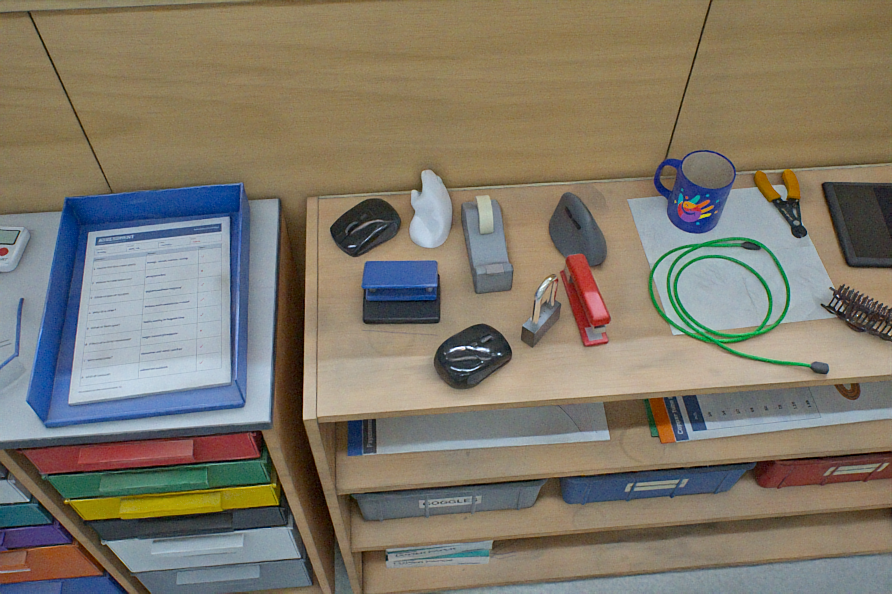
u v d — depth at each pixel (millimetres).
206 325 1205
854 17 1178
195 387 1149
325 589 1714
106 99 1179
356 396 1154
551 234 1312
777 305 1248
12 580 1531
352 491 1339
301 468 1401
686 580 1874
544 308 1197
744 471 1525
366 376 1172
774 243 1316
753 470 1638
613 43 1178
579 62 1199
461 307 1241
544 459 1364
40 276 1266
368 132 1271
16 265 1269
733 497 1605
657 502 1598
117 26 1087
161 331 1198
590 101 1260
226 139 1257
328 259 1290
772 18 1167
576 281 1209
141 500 1295
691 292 1260
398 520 1573
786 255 1302
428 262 1222
